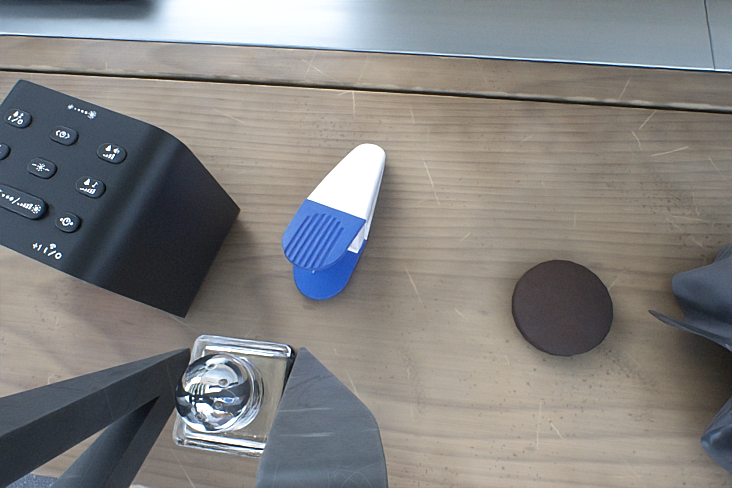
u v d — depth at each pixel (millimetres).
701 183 295
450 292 282
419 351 272
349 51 343
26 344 285
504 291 281
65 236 195
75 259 192
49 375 279
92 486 104
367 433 77
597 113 314
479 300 280
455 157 309
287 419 85
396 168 309
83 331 286
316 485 65
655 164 301
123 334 284
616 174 300
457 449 256
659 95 316
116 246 200
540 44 334
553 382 264
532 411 260
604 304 265
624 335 269
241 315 284
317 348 276
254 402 122
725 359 263
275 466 68
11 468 80
